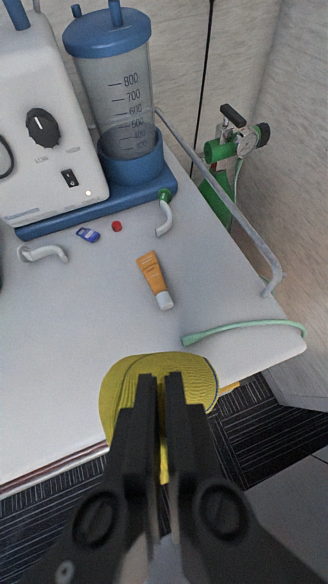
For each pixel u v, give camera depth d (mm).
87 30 229
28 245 370
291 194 546
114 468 54
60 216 356
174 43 397
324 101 398
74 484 1024
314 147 446
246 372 255
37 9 243
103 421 99
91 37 222
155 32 377
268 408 1088
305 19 378
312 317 638
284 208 585
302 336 290
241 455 1016
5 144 239
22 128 239
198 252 333
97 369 270
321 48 372
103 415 100
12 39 212
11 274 346
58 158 277
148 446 53
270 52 460
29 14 244
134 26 226
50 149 265
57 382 267
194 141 553
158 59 408
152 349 275
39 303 318
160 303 280
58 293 323
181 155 594
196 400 120
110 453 58
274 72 468
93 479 1026
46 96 223
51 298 320
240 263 318
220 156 390
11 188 289
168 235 352
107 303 309
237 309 288
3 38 216
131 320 294
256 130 384
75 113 244
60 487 1024
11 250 368
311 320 647
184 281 313
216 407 1110
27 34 215
